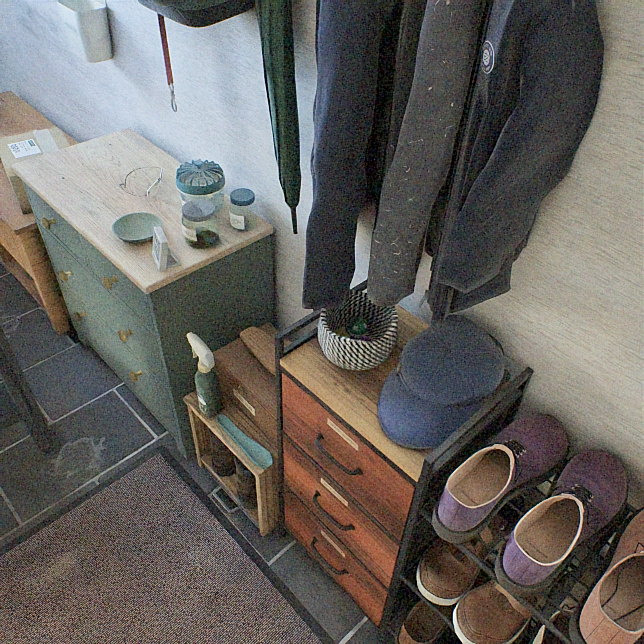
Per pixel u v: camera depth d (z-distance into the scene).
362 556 1.271
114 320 1.637
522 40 0.696
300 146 1.290
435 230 0.975
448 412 1.010
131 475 1.719
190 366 1.550
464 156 0.800
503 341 1.112
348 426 1.047
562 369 1.040
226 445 1.455
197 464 1.759
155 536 1.591
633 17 0.717
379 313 1.147
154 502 1.661
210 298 1.465
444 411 1.010
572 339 0.995
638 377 0.937
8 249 2.122
